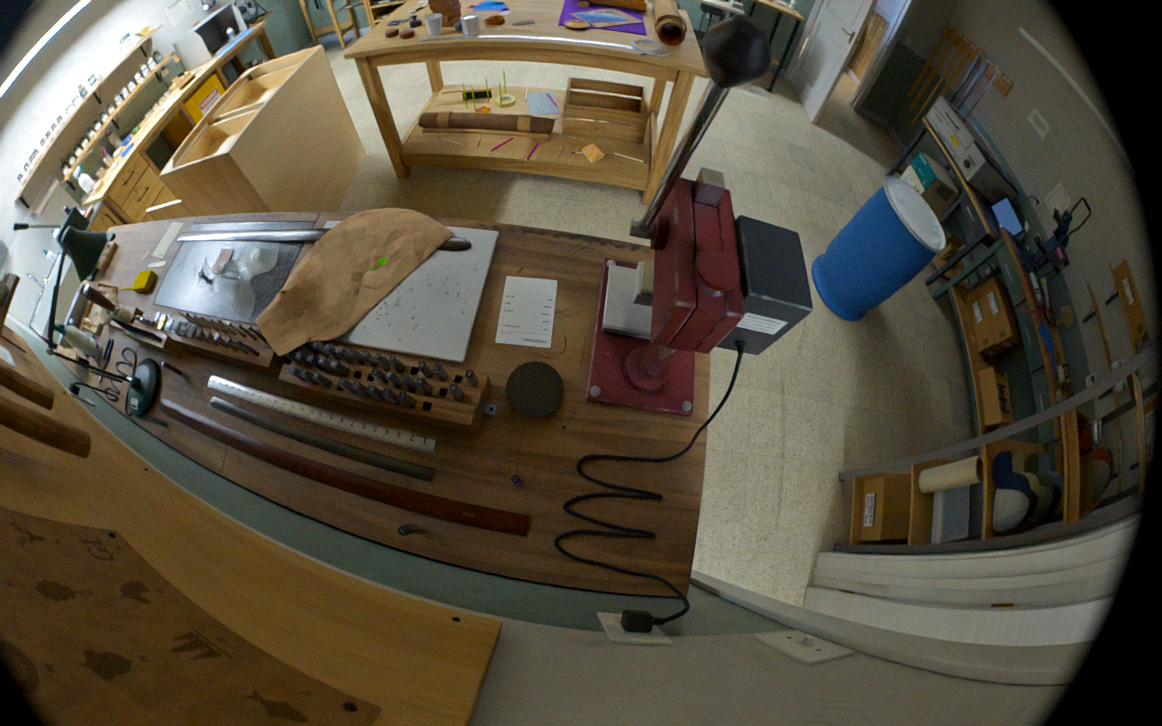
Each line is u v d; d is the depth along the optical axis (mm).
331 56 2937
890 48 1831
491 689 200
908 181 2030
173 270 825
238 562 230
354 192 2070
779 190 2111
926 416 1550
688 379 682
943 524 843
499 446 662
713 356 1687
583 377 707
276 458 639
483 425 675
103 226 1200
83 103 720
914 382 1629
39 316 901
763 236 407
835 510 1407
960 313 1562
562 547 600
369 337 722
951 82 1426
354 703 116
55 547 61
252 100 1509
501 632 323
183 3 1162
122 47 813
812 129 2456
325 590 260
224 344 634
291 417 674
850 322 1764
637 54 1170
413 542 599
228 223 876
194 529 243
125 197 1327
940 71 1534
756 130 2356
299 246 826
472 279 766
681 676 244
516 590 514
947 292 1717
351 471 640
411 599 314
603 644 325
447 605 374
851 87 3019
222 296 781
